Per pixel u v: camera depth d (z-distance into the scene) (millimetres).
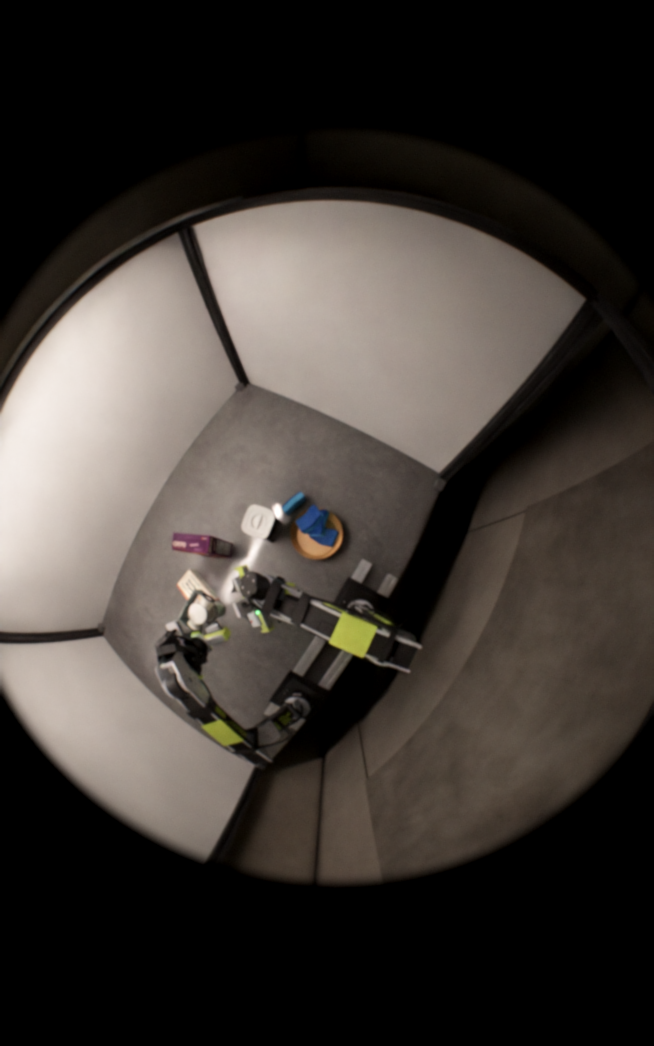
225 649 815
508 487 1114
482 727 384
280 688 737
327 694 734
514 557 788
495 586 819
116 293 284
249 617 562
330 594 887
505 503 1077
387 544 939
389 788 406
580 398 602
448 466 894
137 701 583
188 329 653
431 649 989
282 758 812
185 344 691
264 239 344
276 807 403
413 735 602
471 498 1617
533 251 120
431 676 827
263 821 280
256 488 1000
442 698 651
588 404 540
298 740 1050
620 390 323
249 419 1097
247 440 1064
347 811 378
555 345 270
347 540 944
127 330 424
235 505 980
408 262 314
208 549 725
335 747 975
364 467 1026
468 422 668
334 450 1047
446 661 811
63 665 355
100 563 738
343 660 786
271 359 894
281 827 268
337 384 860
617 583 252
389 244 286
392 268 347
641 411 225
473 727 413
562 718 183
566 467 645
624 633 164
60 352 233
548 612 462
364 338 596
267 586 481
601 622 252
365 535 949
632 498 270
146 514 1018
